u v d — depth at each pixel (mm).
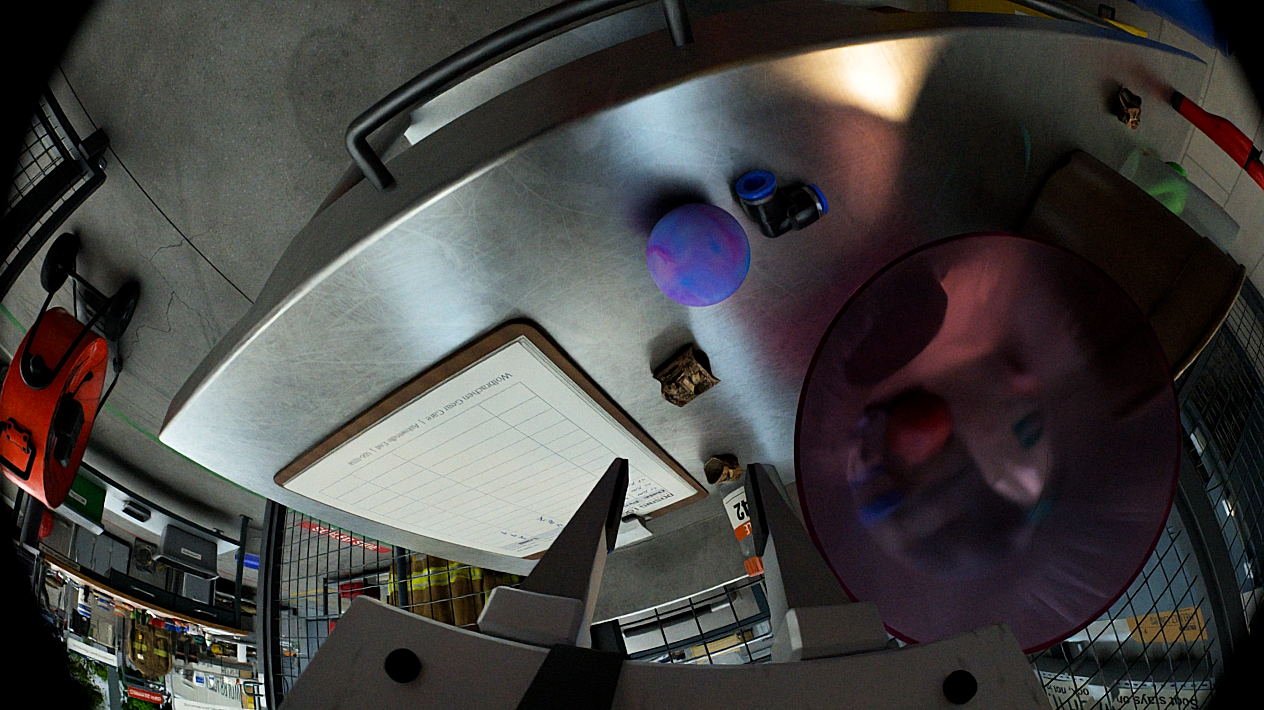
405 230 112
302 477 184
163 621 886
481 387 173
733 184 136
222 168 572
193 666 2945
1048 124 138
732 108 113
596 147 113
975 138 140
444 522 278
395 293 128
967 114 129
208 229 650
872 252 186
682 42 165
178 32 265
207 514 1606
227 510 1639
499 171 109
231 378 121
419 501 241
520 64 555
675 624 1021
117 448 891
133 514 969
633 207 133
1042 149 153
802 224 140
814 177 142
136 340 687
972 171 157
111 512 1163
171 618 909
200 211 603
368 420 168
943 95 120
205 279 736
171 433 123
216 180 581
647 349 194
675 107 109
